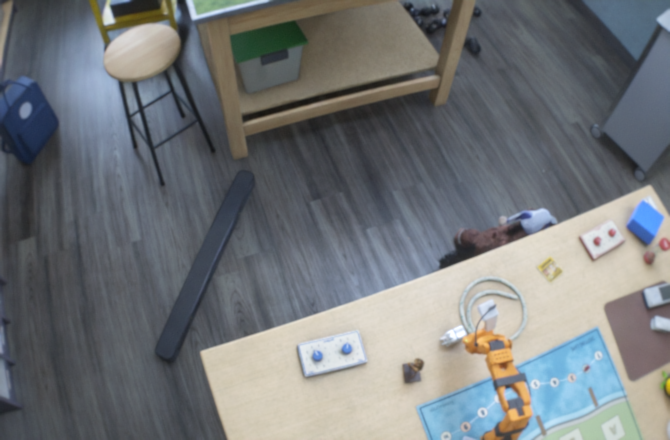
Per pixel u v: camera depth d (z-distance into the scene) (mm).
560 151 2470
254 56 2043
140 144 2396
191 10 1562
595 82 2757
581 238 1351
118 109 2507
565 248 1349
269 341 1204
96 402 1793
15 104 2054
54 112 2366
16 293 1989
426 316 1246
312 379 1163
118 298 2012
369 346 1206
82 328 1938
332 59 2389
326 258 2139
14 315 1938
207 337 1955
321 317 1238
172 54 1790
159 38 1837
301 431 1102
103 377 1845
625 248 1356
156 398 1822
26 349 1870
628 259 1338
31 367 1834
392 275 2111
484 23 2943
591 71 2804
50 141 2401
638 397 1136
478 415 1124
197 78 2616
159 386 1847
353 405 1136
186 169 2331
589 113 2621
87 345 1904
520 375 943
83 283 2035
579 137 2526
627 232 1383
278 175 2328
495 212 2275
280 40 2092
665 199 2362
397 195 2298
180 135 2427
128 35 1850
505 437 964
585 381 1161
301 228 2202
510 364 965
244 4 1577
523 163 2418
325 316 1239
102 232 2157
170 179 2302
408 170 2366
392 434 1104
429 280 1293
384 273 2115
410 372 1166
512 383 934
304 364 1164
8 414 1721
